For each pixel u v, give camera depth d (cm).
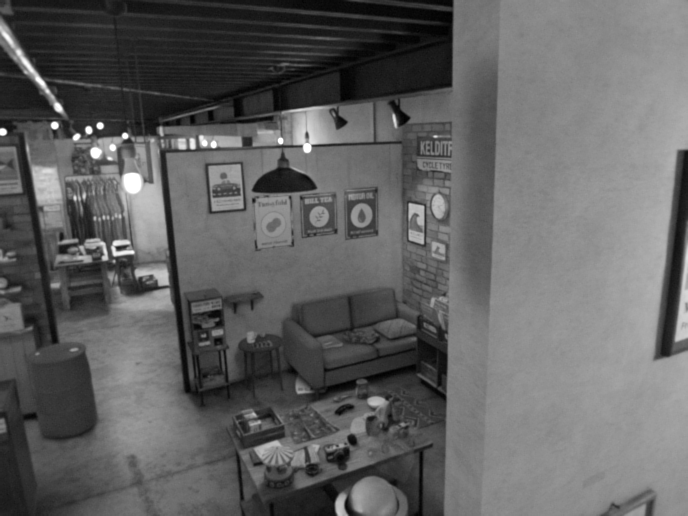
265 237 531.8
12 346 457.5
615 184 85.7
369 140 649.7
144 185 1050.3
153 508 360.9
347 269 583.6
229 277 523.1
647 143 87.5
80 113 704.3
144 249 1074.2
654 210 91.9
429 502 361.1
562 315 85.9
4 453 311.6
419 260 583.0
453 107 79.6
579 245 84.5
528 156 75.7
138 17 173.4
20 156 463.6
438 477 387.4
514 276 79.1
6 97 419.8
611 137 83.1
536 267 80.9
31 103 494.6
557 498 95.4
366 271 595.5
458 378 87.4
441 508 354.9
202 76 336.5
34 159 934.7
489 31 70.7
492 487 86.3
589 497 100.2
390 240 602.3
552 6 72.4
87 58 237.3
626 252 90.5
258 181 291.7
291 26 197.5
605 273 88.9
